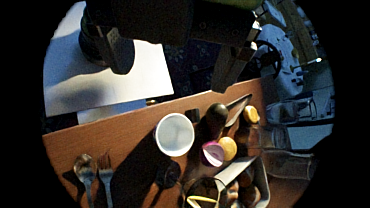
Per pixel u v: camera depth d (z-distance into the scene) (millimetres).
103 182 245
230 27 65
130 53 130
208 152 345
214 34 70
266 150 542
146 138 313
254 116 478
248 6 55
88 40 335
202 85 1592
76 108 381
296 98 1655
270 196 441
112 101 439
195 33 71
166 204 304
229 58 90
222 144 394
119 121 290
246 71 964
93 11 65
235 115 469
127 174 277
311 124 971
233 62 91
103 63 419
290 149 664
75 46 404
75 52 402
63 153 224
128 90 472
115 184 261
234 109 482
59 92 361
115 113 1064
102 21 71
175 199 318
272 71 1118
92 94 411
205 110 415
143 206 278
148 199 287
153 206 289
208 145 342
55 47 367
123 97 460
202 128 397
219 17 62
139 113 315
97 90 421
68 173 220
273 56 744
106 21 71
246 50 80
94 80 421
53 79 356
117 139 281
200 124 396
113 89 448
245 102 518
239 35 68
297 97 1726
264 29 1177
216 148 346
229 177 341
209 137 404
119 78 464
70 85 381
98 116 996
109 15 67
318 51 1860
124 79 472
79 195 220
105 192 248
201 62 1651
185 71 1505
